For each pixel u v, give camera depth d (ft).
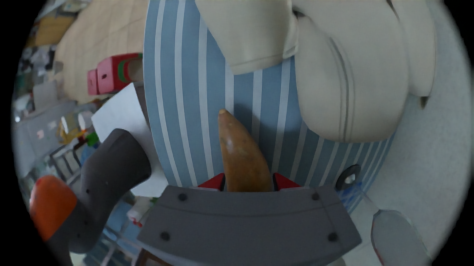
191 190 0.290
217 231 0.193
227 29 0.262
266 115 0.468
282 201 0.259
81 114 1.349
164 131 0.500
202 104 0.459
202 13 0.283
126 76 2.198
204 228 0.196
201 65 0.411
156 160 1.238
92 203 0.490
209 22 0.278
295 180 0.575
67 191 0.270
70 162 2.515
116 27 2.250
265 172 0.413
